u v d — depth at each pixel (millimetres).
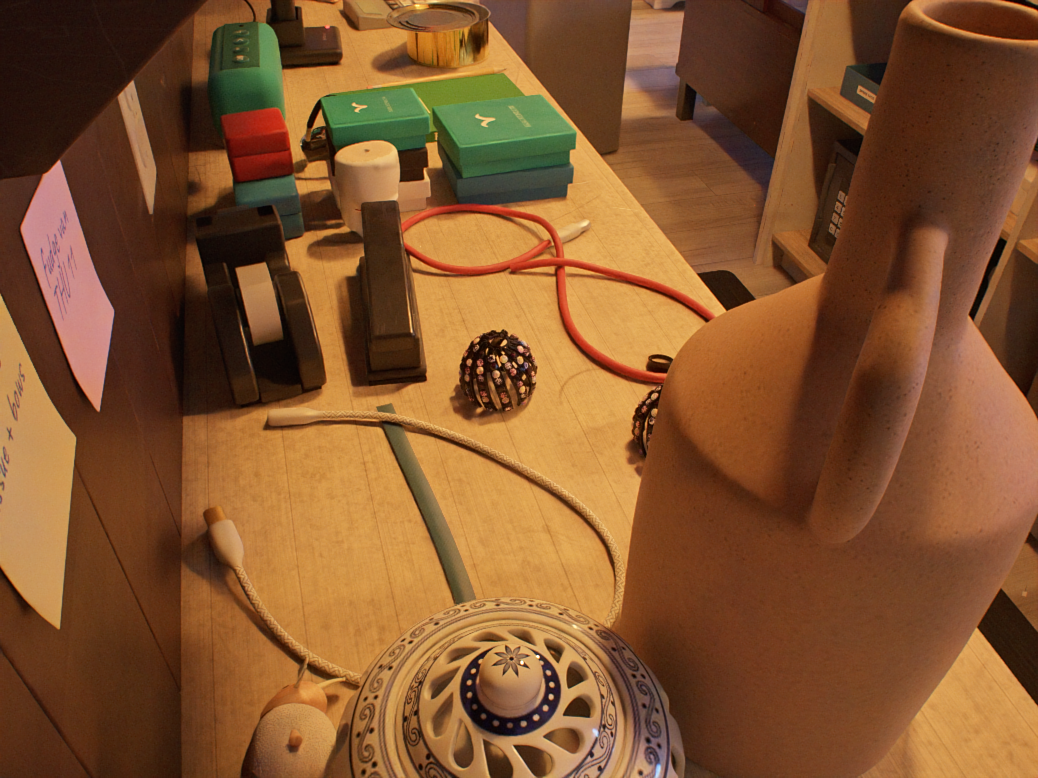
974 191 227
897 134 230
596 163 817
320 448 516
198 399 547
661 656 347
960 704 392
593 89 2692
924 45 214
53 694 231
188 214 730
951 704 392
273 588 437
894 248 230
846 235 260
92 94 235
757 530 273
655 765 291
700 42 2831
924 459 258
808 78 2019
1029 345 1712
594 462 511
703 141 2990
